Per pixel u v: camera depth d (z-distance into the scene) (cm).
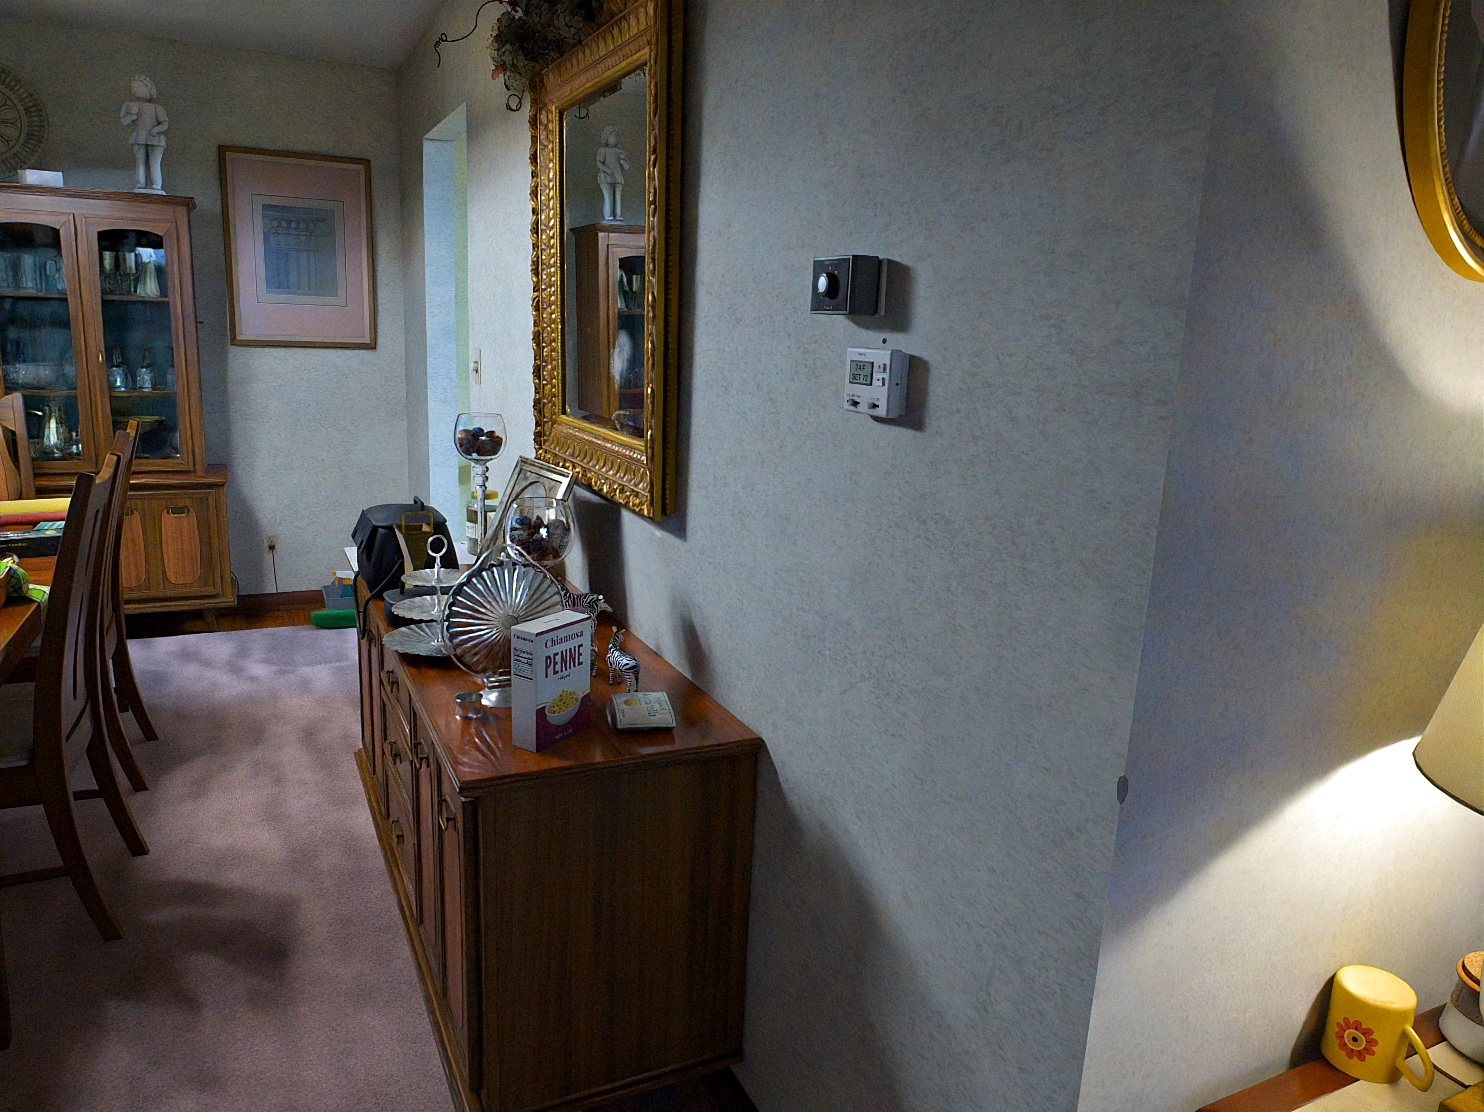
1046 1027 109.3
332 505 484.3
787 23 145.9
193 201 406.0
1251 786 106.7
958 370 116.2
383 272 471.9
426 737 183.3
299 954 225.3
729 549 173.7
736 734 166.5
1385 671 113.0
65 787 216.1
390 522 233.3
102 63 408.9
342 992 213.5
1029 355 105.7
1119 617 96.9
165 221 396.1
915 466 124.7
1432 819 124.4
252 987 213.6
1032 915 110.3
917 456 124.2
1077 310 99.4
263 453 466.3
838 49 134.4
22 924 230.9
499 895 153.1
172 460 415.4
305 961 223.0
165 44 416.7
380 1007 209.4
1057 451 103.0
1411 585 111.6
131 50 412.1
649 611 209.9
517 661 154.7
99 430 403.3
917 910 129.8
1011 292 107.6
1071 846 104.4
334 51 428.2
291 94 440.2
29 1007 203.9
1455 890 130.8
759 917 171.6
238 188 437.2
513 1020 158.8
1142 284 92.1
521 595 173.2
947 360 117.9
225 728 343.4
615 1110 185.0
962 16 111.9
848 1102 148.4
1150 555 93.1
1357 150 93.1
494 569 170.5
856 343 134.8
